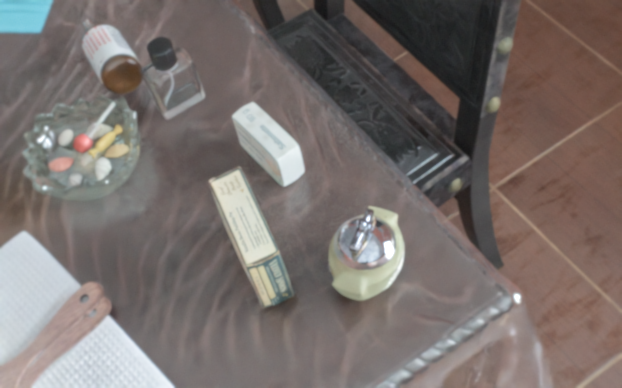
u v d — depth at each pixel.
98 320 0.844
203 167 0.959
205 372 0.822
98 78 1.054
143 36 1.085
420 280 0.848
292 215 0.909
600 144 1.831
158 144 0.985
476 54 1.145
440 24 1.181
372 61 1.427
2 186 0.979
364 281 0.799
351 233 0.805
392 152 1.305
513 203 1.777
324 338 0.827
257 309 0.853
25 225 0.944
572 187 1.781
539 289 1.663
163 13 1.104
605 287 1.649
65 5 1.135
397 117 1.343
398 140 1.317
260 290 0.820
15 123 1.030
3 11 1.140
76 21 1.116
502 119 1.899
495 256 1.630
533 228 1.740
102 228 0.930
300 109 0.987
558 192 1.778
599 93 1.906
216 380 0.816
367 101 1.366
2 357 0.847
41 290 0.879
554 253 1.702
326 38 1.459
